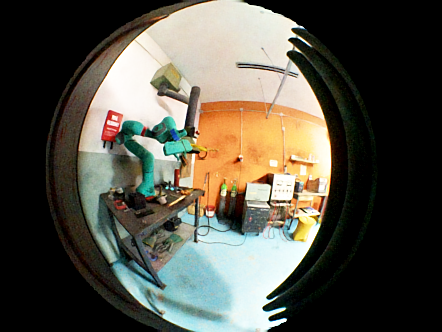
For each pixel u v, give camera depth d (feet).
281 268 1.656
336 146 0.395
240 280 1.659
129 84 1.595
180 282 1.488
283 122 5.762
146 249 1.840
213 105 7.399
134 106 2.222
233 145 6.981
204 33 1.170
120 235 1.812
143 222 1.143
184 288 1.273
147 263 1.040
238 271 2.101
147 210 1.530
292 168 5.659
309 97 3.121
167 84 2.684
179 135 1.808
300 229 2.969
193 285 1.459
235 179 6.540
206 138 7.570
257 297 0.767
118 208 1.172
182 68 3.552
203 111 7.583
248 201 4.898
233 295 1.056
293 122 5.460
